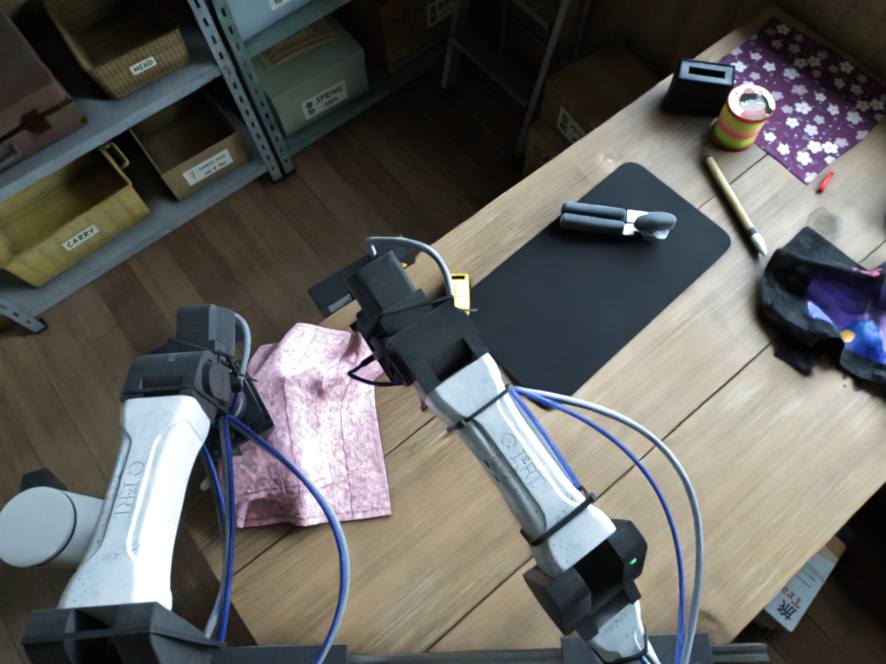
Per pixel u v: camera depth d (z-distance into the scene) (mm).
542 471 501
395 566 877
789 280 1014
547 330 1007
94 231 1755
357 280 586
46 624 428
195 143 1959
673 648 803
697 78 1109
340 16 2068
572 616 498
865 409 945
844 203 1089
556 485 501
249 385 776
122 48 1581
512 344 999
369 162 2039
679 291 1027
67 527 1343
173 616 458
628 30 1672
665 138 1155
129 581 447
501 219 1096
